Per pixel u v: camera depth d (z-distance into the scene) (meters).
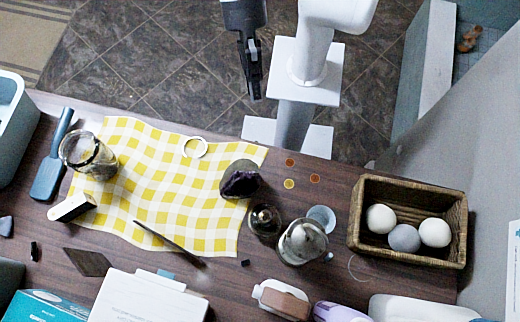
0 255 0.807
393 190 0.806
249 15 0.555
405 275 0.791
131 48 2.165
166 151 0.885
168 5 2.266
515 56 0.775
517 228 0.640
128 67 2.122
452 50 1.671
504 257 0.658
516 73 0.756
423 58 1.735
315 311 0.730
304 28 0.834
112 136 0.898
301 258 0.588
